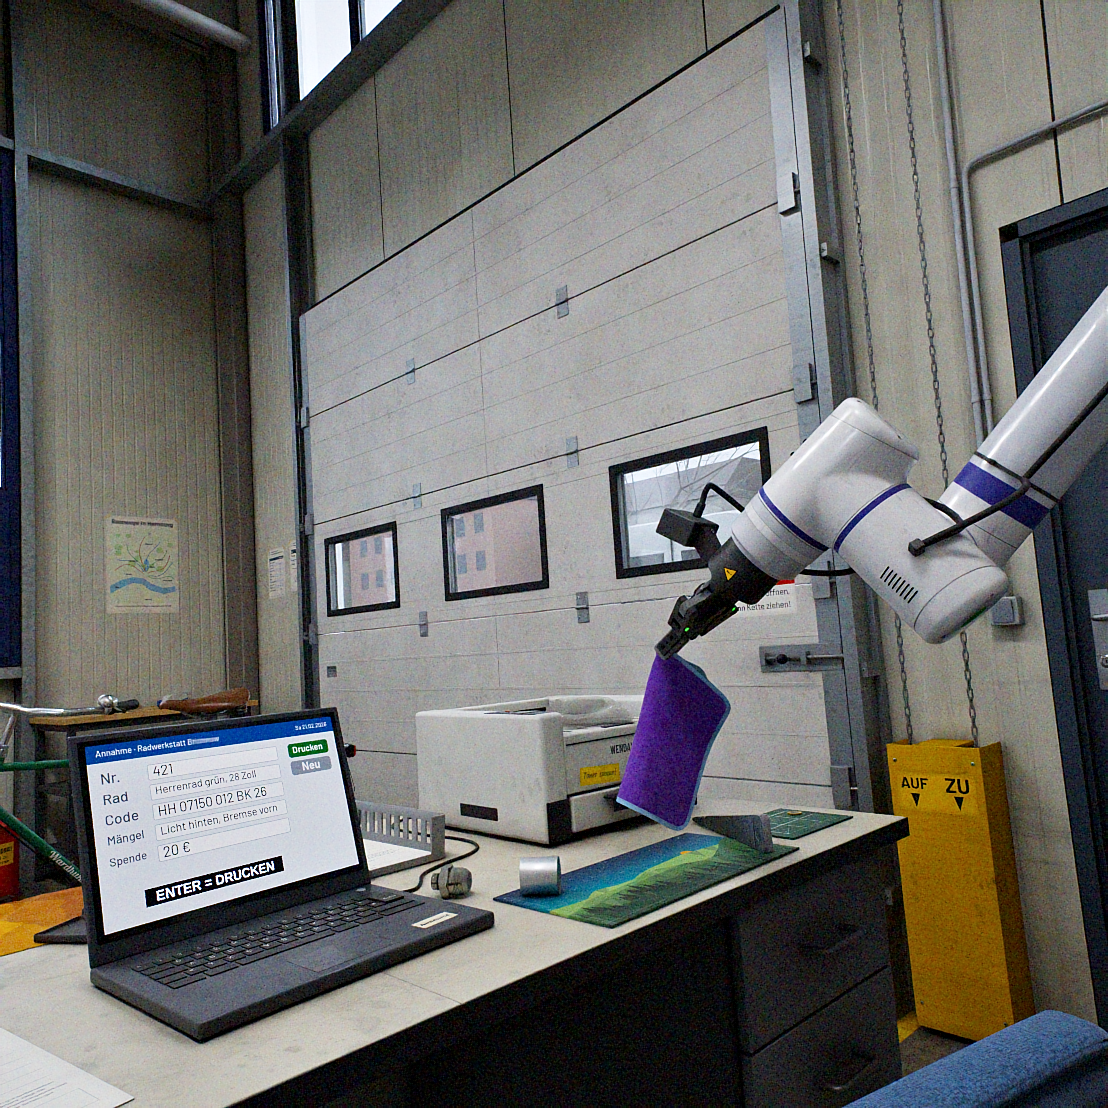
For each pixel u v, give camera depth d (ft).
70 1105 2.105
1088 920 7.166
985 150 7.864
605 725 4.766
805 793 8.656
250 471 18.001
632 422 10.366
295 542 16.695
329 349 15.425
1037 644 7.456
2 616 15.642
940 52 8.085
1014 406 3.154
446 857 4.302
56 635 16.581
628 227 10.484
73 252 17.603
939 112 8.162
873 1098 1.053
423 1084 5.070
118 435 17.767
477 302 12.513
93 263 17.840
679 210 9.942
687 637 3.415
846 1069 4.092
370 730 14.227
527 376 11.708
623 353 10.493
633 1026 3.970
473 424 12.507
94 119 18.214
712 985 3.671
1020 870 7.525
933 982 7.538
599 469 10.730
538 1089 4.397
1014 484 3.077
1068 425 2.995
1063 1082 1.156
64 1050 2.422
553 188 11.429
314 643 15.449
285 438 17.077
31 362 16.417
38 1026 2.602
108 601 17.264
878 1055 4.304
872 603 8.370
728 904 3.442
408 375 13.670
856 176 8.719
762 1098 3.628
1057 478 3.054
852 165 8.464
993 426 7.682
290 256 16.497
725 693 9.346
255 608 17.734
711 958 3.677
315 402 15.739
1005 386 7.683
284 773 3.610
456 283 12.854
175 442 18.546
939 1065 1.122
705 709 3.509
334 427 15.252
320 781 3.709
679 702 3.508
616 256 10.611
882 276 8.503
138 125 18.828
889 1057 4.374
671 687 3.496
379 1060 2.324
